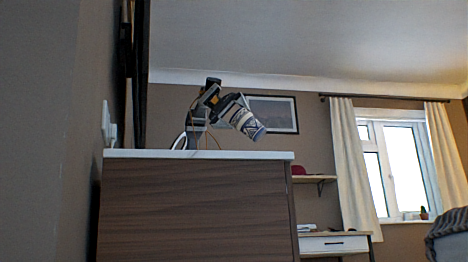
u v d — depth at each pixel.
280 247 0.902
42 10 0.665
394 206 4.252
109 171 0.878
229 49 3.666
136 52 1.302
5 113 0.594
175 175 0.907
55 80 0.628
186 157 0.920
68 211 0.629
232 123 1.351
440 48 3.854
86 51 0.769
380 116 4.439
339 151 4.017
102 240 0.826
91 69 0.846
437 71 4.298
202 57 3.770
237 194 0.923
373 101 4.453
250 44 3.607
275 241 0.905
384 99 4.496
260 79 4.182
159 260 0.837
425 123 4.662
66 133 0.603
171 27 3.304
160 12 3.115
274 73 4.141
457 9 3.288
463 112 4.682
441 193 4.131
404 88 4.568
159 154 0.908
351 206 3.886
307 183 3.933
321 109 4.267
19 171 0.570
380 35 3.586
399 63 4.087
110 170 0.879
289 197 0.952
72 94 0.635
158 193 0.885
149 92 3.902
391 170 4.420
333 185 3.987
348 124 4.168
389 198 4.272
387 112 4.465
